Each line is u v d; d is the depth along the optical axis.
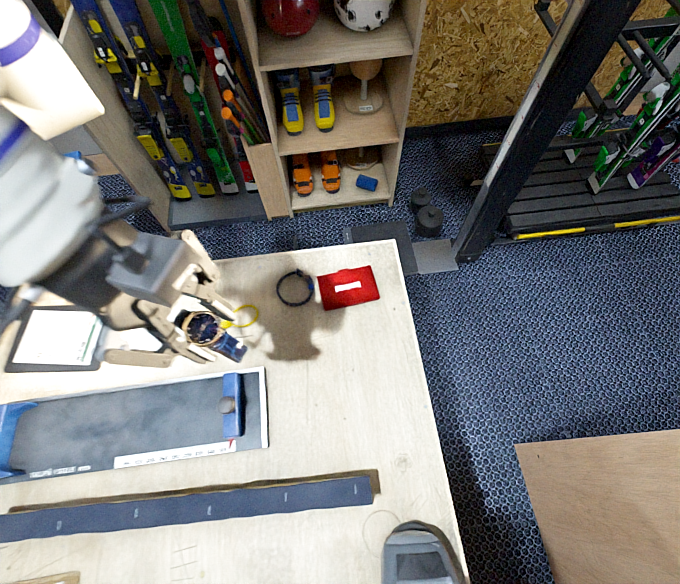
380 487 0.583
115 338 0.301
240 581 0.539
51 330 0.715
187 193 1.977
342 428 0.622
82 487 0.600
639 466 0.779
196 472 0.603
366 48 1.212
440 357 1.607
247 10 1.073
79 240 0.244
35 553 0.564
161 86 1.505
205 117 1.647
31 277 0.236
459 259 1.757
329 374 0.661
